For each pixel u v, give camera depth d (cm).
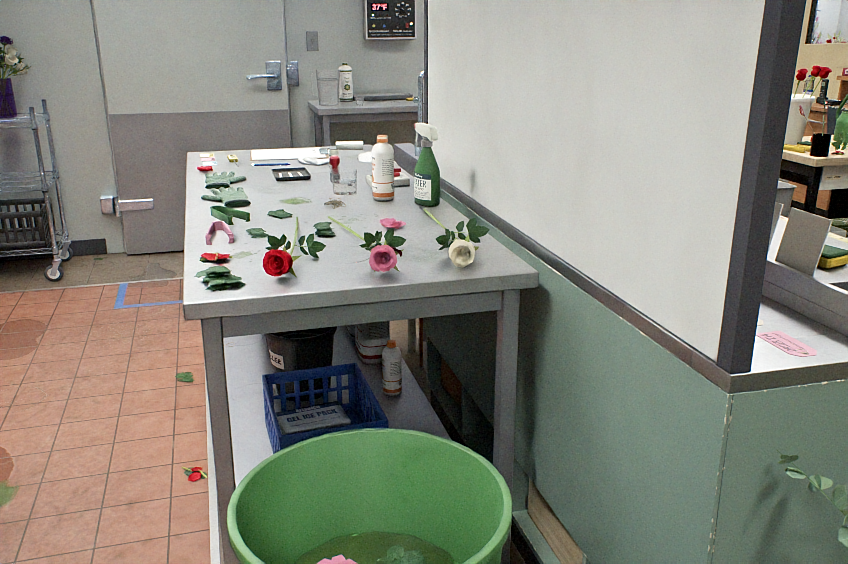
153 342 367.6
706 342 126.4
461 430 265.8
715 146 119.9
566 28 164.2
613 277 153.8
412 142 529.0
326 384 255.7
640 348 145.7
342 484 167.1
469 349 246.5
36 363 346.6
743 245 115.2
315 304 163.8
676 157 130.0
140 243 494.1
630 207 145.4
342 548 158.6
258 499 152.1
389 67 509.8
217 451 171.7
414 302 173.9
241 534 143.4
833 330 137.4
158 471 265.4
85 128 475.2
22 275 460.4
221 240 198.9
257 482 151.4
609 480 162.5
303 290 163.5
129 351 358.1
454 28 234.5
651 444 145.1
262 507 153.7
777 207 153.5
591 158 158.4
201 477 261.6
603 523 167.0
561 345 179.4
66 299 422.3
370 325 290.8
